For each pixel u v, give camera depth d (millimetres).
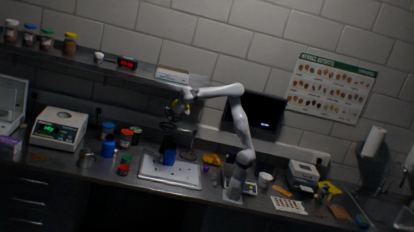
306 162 3076
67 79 2791
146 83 2623
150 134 2976
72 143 2459
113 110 2835
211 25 2706
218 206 2408
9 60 2722
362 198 3040
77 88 2818
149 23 2680
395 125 3061
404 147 3134
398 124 3057
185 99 2283
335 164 3156
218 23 2703
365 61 2860
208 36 2732
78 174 2279
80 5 2614
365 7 2718
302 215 2524
